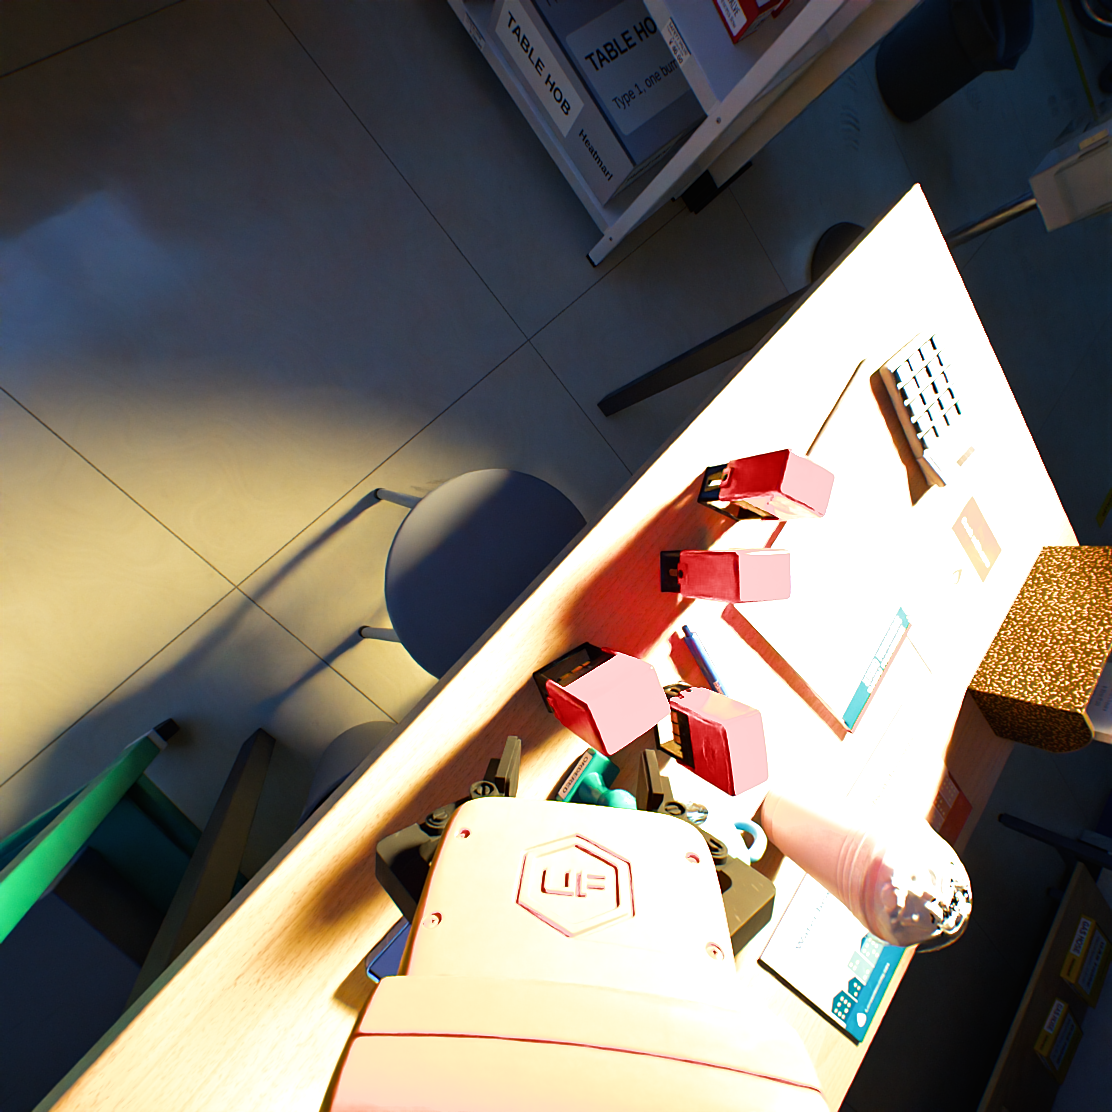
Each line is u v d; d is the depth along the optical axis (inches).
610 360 50.30
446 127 43.25
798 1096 2.45
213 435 36.49
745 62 32.96
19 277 32.07
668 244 53.09
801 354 20.30
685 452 17.92
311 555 39.25
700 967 5.56
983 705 25.56
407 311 42.06
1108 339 96.09
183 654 35.88
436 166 42.93
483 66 44.55
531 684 15.54
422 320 42.58
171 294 35.36
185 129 35.60
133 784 28.36
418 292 42.42
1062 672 23.17
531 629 15.52
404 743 13.97
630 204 45.60
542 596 15.66
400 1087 2.37
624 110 39.34
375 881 13.69
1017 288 82.20
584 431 49.16
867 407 22.04
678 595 17.86
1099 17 87.05
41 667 32.72
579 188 43.89
